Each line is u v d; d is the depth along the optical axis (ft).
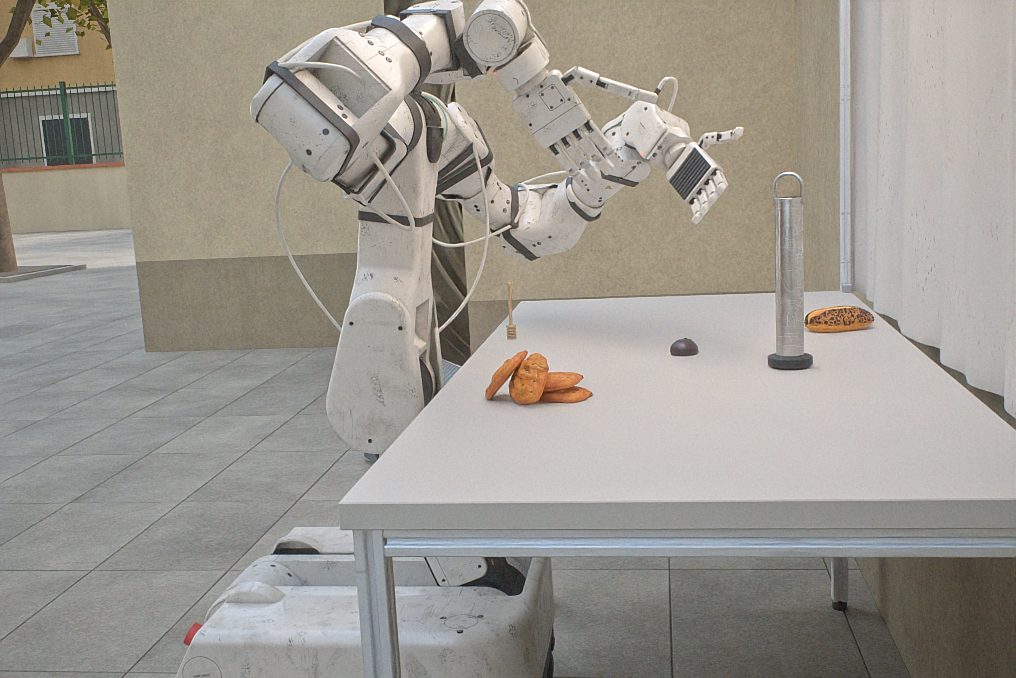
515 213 7.003
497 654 5.585
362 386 5.846
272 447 14.191
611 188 6.647
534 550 3.773
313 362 19.943
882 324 6.684
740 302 7.869
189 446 14.468
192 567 10.119
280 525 11.148
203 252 21.497
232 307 21.618
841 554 3.626
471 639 5.535
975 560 5.755
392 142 4.906
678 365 5.801
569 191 6.784
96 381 19.257
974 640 5.820
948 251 5.371
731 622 8.370
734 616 8.472
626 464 4.075
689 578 9.249
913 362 5.564
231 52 20.736
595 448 4.311
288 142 4.305
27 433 15.680
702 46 12.605
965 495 3.536
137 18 20.855
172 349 21.935
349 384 5.854
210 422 15.749
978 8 4.716
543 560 6.514
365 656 3.932
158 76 20.999
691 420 4.659
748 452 4.144
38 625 9.007
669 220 12.996
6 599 9.595
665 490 3.749
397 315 5.753
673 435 4.438
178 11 20.730
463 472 4.085
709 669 7.649
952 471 3.787
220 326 21.719
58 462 14.026
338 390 5.867
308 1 20.383
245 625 5.773
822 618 8.356
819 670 7.552
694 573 9.349
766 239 12.890
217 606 6.231
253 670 5.679
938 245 5.785
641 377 5.557
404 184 5.754
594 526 3.693
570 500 3.698
